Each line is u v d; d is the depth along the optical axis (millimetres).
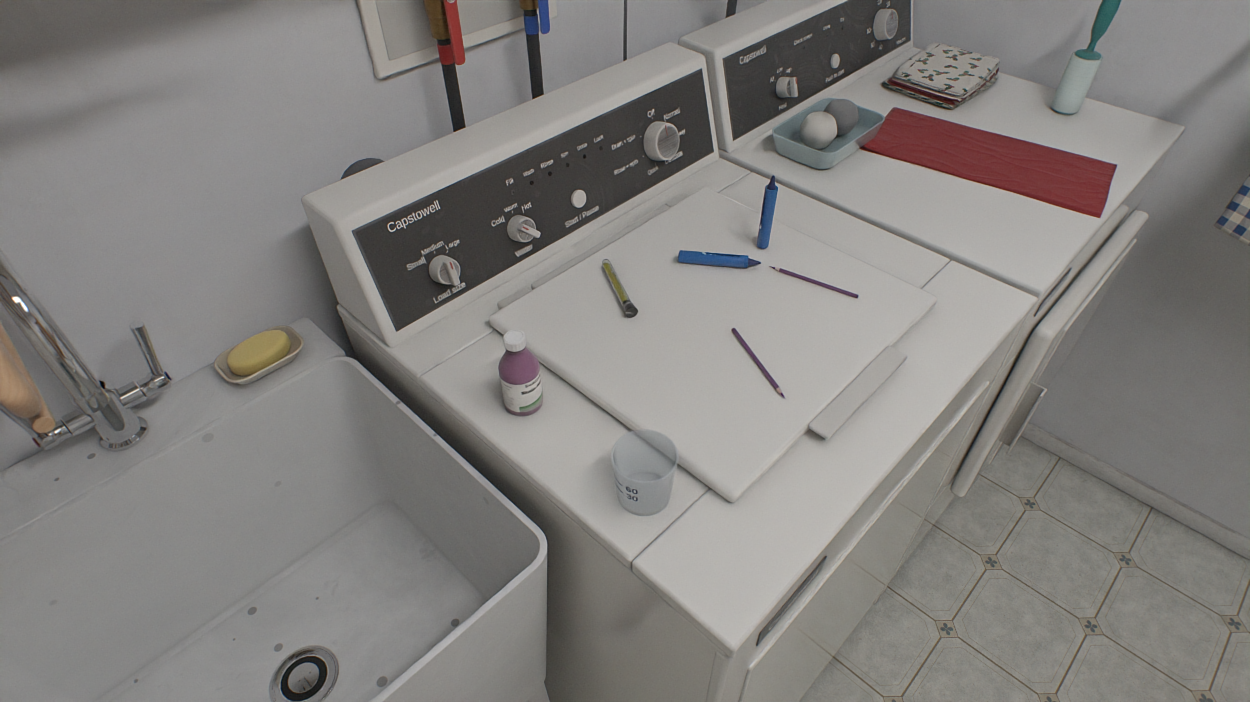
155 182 829
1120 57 1399
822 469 785
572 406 852
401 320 921
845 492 763
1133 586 1669
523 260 1031
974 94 1436
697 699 774
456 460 865
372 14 904
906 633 1590
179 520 928
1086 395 1804
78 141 756
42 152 738
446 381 882
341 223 836
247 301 985
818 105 1343
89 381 636
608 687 1001
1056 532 1772
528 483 803
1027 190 1188
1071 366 1793
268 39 842
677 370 866
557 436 819
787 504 752
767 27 1267
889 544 1139
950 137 1321
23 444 864
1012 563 1712
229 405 928
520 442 813
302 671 987
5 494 830
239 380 933
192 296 926
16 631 838
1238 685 1508
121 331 883
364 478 1132
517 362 788
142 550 909
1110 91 1439
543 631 890
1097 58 1313
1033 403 1274
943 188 1198
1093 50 1317
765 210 996
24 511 813
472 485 866
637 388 845
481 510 886
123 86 761
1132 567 1703
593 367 870
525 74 1143
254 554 1041
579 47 1198
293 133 918
